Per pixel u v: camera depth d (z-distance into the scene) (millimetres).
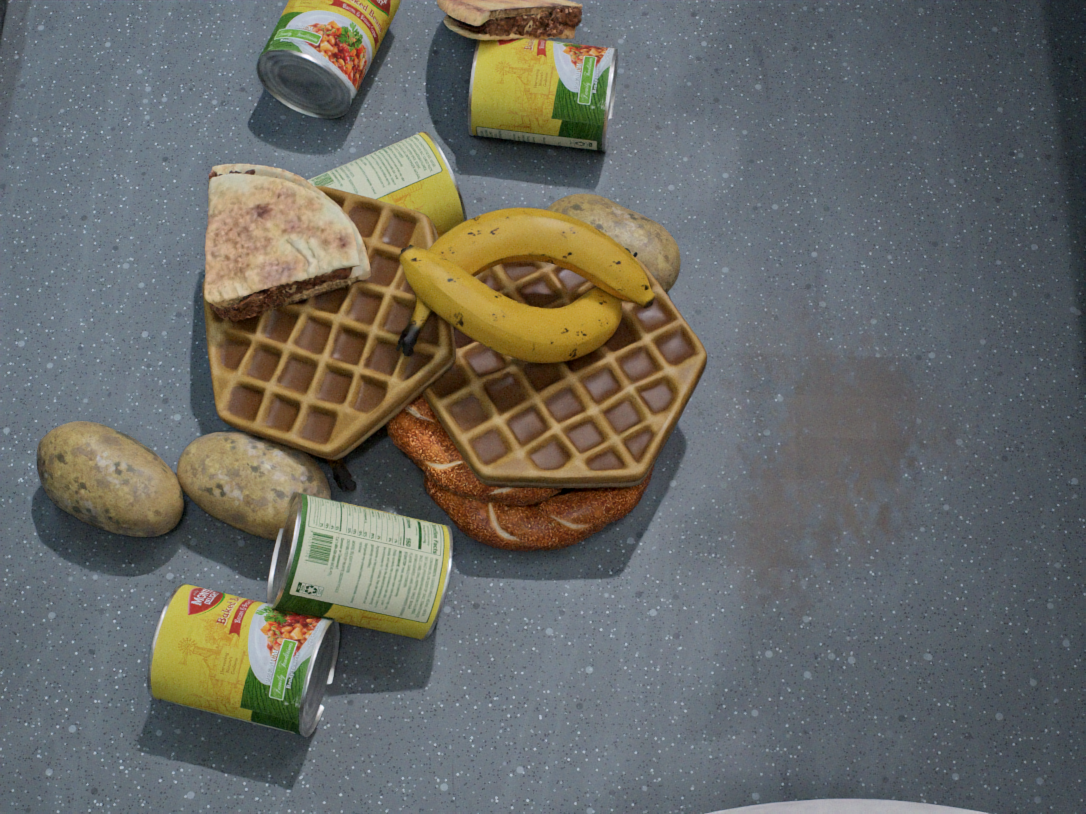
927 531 1232
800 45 1404
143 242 1326
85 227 1331
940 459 1255
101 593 1210
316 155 1359
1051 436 1263
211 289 1207
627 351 1202
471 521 1209
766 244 1327
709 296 1309
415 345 1182
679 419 1267
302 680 1111
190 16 1413
